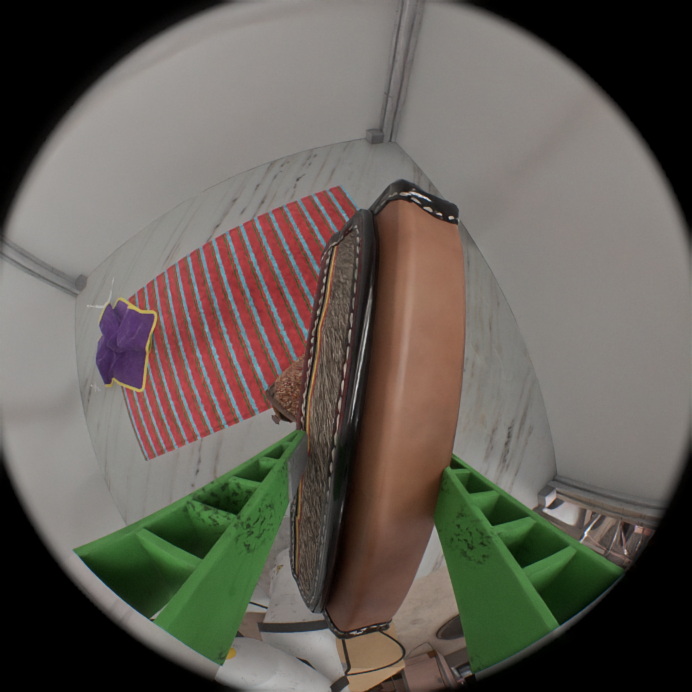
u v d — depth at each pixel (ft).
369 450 0.214
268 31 0.484
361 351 0.220
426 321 0.214
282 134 1.514
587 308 0.881
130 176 1.071
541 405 1.461
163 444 1.343
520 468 1.378
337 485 0.210
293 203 1.663
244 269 1.563
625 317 0.621
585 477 1.002
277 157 1.749
